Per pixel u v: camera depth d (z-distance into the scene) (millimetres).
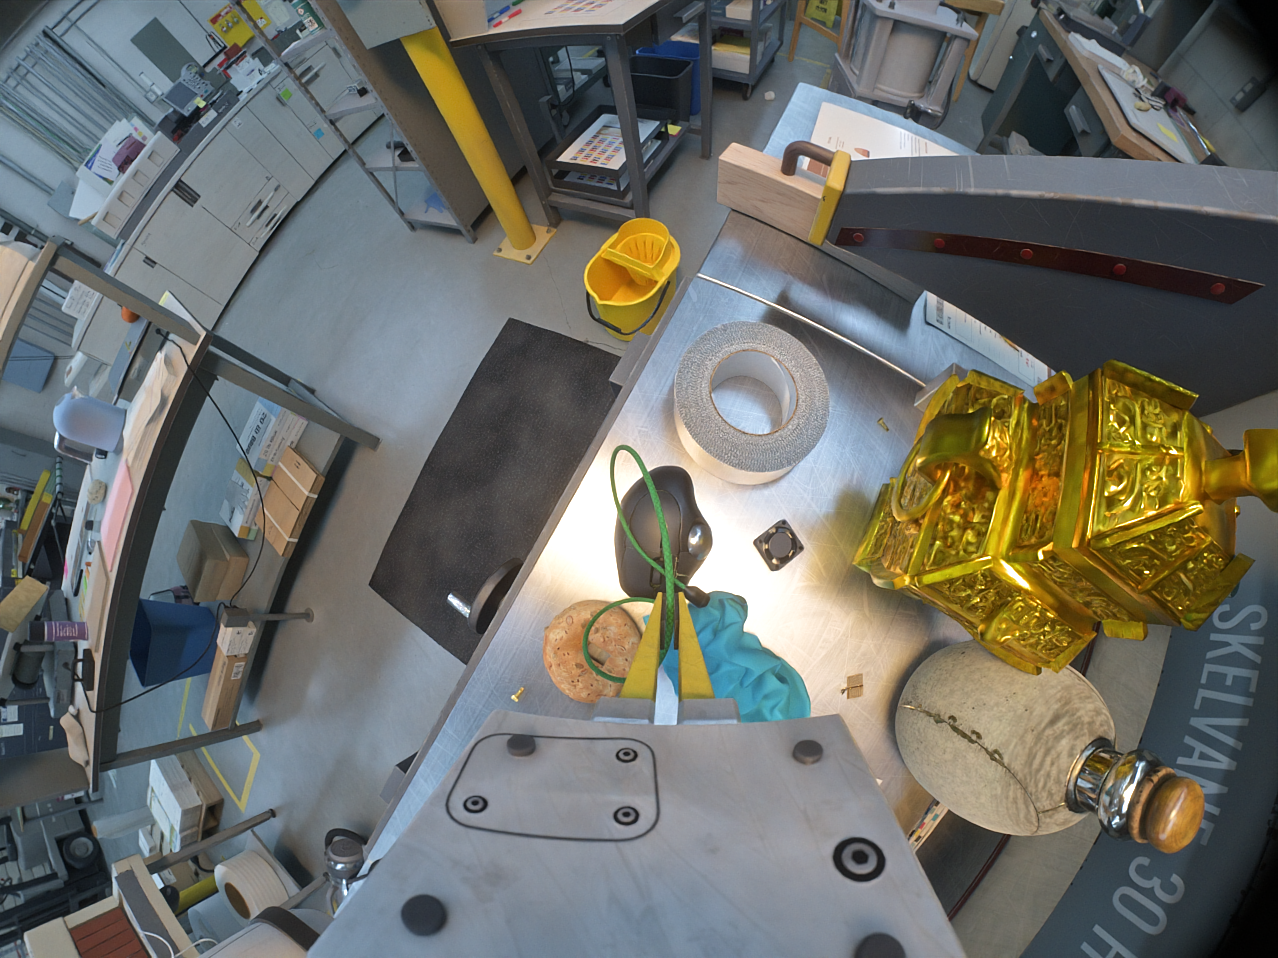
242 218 2058
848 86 1004
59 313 1833
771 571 329
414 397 1576
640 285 1453
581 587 364
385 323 1733
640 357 409
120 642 694
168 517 1950
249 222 2115
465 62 1068
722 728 71
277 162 2039
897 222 227
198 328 725
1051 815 83
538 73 1373
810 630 307
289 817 1247
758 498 347
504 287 1611
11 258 240
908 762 204
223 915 770
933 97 821
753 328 333
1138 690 157
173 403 693
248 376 917
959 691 179
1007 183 139
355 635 1390
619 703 92
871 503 319
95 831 838
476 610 406
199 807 1206
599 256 1246
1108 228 96
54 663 571
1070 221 115
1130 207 76
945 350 327
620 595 354
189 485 1933
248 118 1637
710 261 415
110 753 643
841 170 237
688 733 71
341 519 1527
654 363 399
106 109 1324
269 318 2066
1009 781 110
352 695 1333
